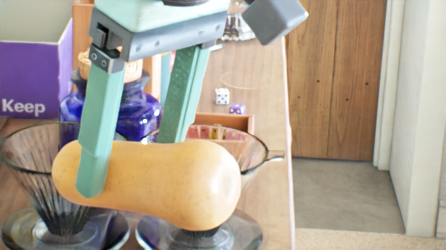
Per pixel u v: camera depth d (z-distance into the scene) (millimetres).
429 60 2657
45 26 1384
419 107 2697
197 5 612
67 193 694
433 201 2772
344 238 2791
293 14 570
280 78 1361
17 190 1018
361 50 3169
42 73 1183
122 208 682
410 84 2886
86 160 656
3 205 986
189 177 638
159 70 1132
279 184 1047
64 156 695
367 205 2986
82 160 660
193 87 682
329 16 3145
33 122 1191
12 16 1382
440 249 2745
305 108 3240
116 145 686
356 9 3132
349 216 2916
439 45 2643
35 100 1193
